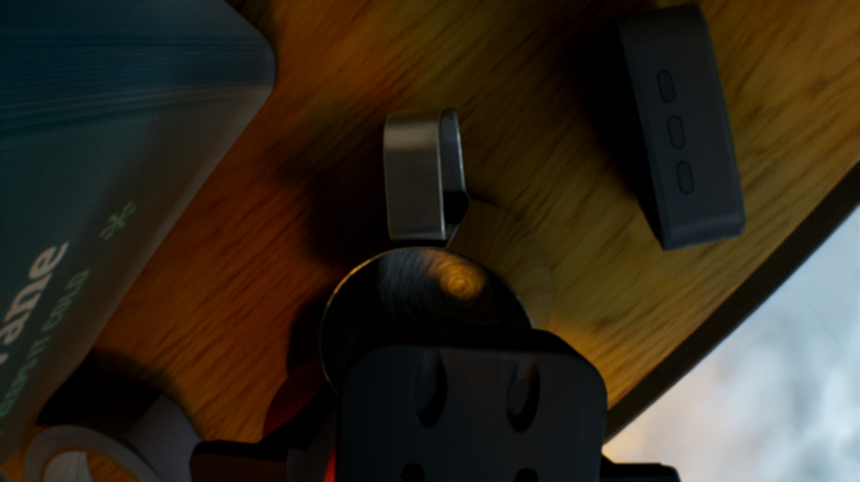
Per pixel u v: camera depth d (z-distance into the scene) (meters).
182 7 0.256
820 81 0.275
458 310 0.325
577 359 0.125
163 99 0.222
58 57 0.166
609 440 0.339
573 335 0.319
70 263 0.249
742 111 0.285
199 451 0.196
